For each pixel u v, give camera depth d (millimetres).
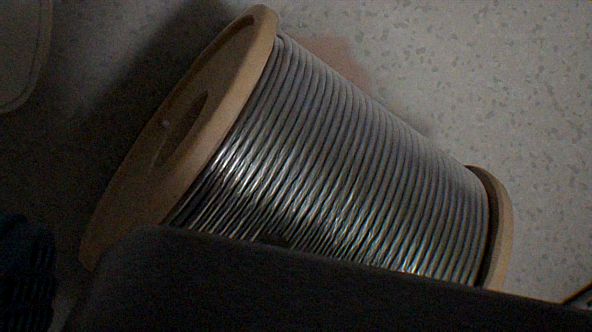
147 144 191
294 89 157
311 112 156
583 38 227
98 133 195
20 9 165
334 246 151
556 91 224
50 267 117
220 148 149
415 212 158
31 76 166
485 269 160
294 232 150
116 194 184
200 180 148
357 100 166
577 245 223
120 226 161
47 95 193
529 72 222
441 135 216
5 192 190
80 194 194
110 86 197
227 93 148
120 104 197
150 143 189
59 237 192
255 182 148
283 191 149
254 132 149
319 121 156
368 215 154
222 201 147
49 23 172
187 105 181
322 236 151
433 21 217
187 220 148
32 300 113
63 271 192
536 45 223
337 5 211
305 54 169
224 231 148
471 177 175
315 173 152
